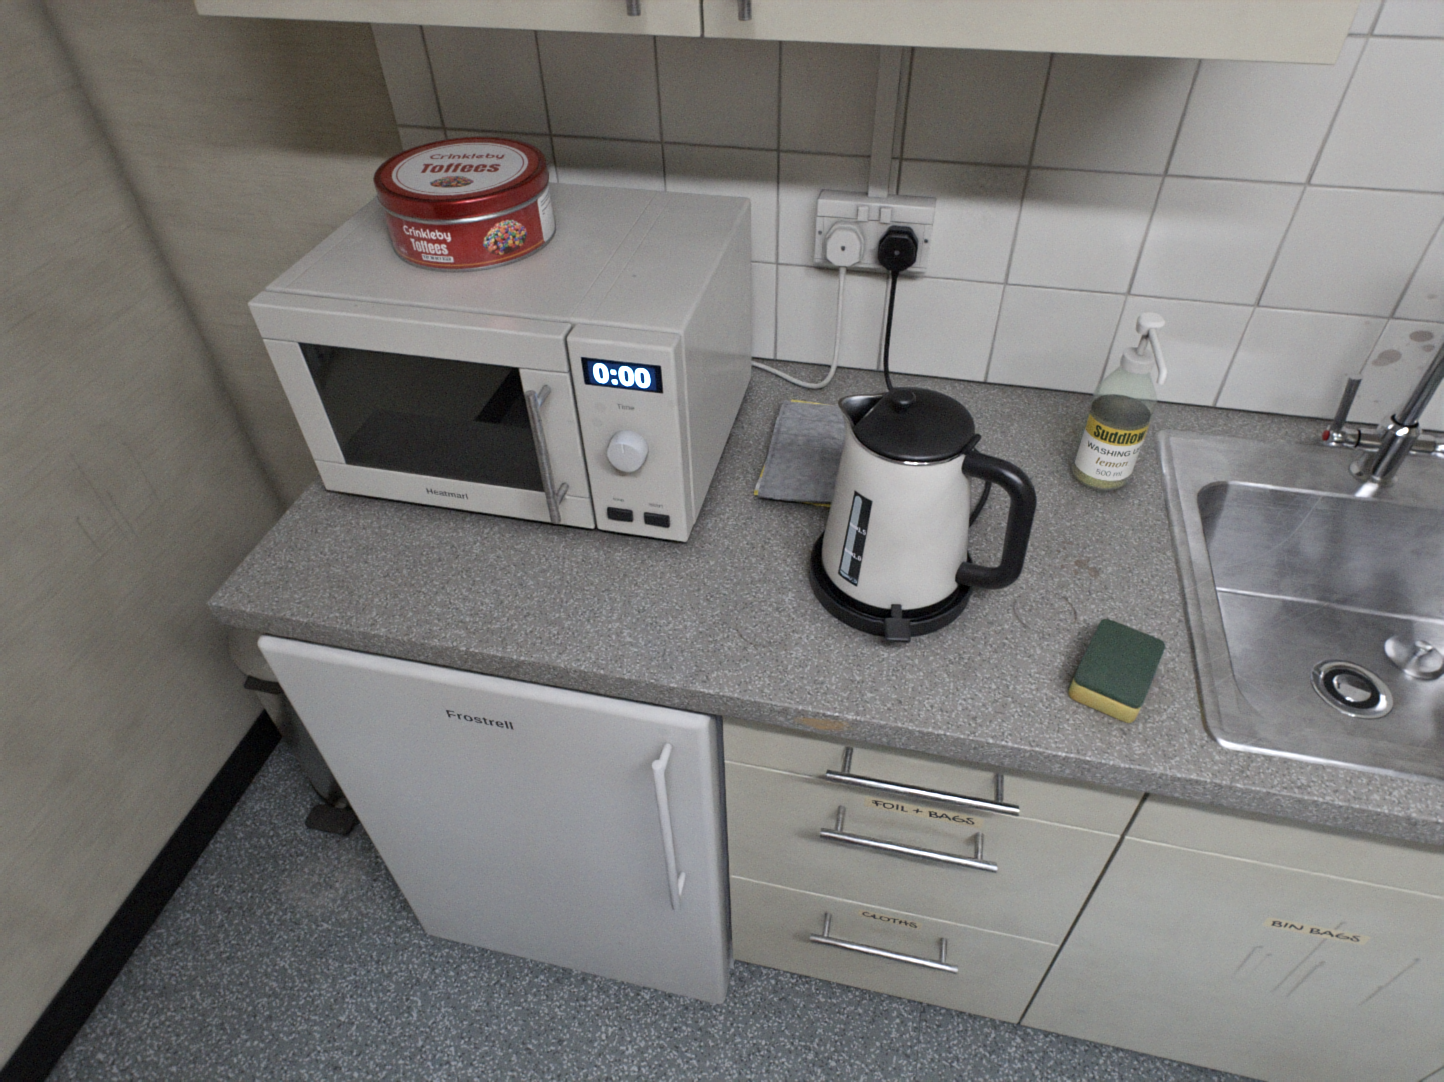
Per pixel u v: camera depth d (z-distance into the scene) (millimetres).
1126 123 1034
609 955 1478
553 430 981
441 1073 1493
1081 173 1081
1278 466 1150
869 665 937
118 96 1315
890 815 1070
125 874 1609
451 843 1319
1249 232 1083
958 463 854
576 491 1037
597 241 1042
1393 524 1116
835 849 1153
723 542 1074
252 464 1774
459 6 809
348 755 1202
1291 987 1127
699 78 1107
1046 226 1133
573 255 1018
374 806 1293
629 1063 1498
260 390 1660
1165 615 977
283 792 1880
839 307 1215
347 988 1594
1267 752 850
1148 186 1074
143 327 1482
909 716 890
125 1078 1498
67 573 1410
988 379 1296
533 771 1117
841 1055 1500
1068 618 977
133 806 1605
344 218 1368
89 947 1555
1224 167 1042
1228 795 840
